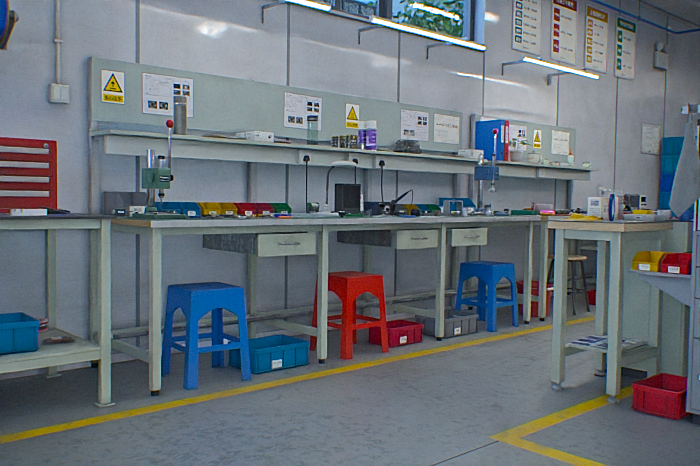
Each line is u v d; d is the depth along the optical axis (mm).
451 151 5402
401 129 5016
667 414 2875
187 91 3858
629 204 6851
